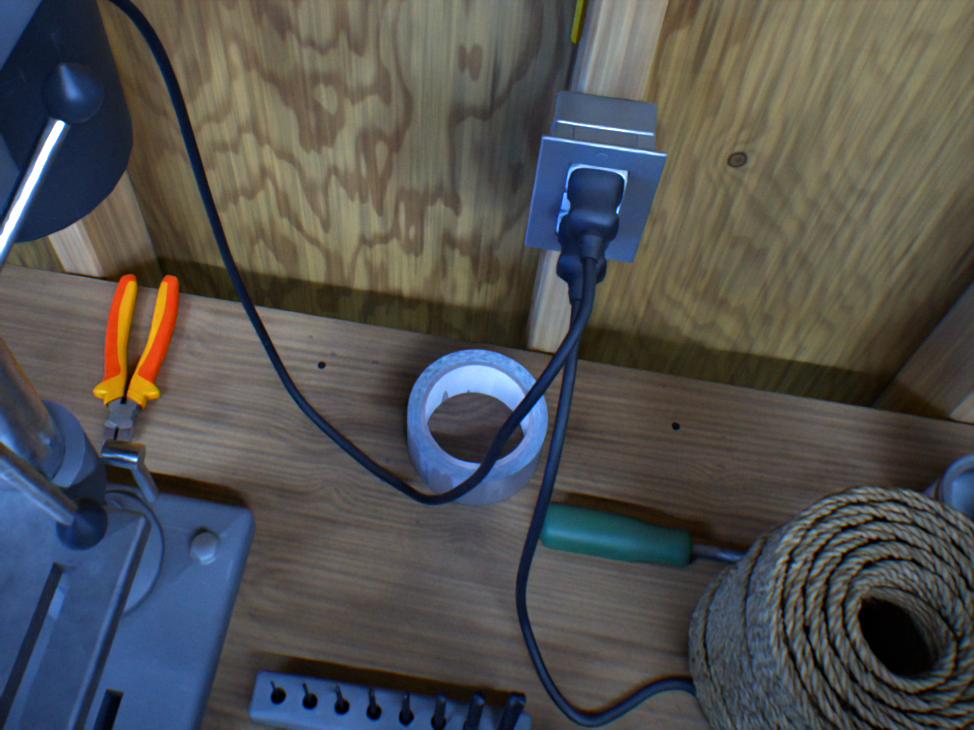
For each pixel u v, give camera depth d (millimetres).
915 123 716
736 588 625
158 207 977
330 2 726
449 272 974
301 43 765
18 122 434
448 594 744
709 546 753
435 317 1045
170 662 683
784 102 723
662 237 871
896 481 799
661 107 749
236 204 949
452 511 781
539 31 712
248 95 823
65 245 877
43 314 880
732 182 800
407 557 759
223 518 742
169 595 709
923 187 765
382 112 809
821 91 708
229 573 719
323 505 782
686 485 795
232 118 850
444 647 722
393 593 744
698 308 946
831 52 680
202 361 855
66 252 887
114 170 506
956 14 638
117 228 928
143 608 703
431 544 765
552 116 778
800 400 840
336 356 859
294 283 1042
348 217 932
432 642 724
